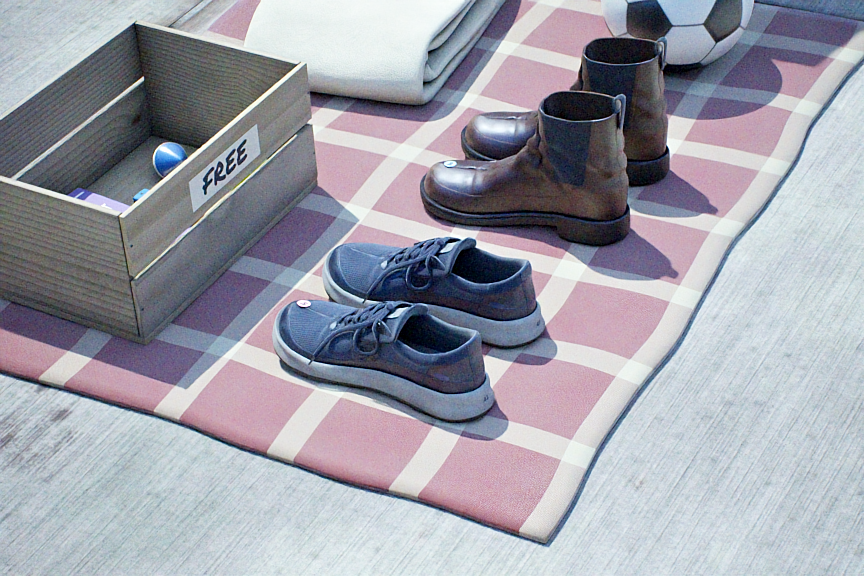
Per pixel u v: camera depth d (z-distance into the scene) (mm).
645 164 2540
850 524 2036
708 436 2161
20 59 2954
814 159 2604
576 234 2454
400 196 2580
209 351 2327
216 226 2408
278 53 2785
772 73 2775
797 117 2674
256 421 2211
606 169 2385
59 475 2171
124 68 2614
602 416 2183
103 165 2629
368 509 2095
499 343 2290
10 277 2397
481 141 2608
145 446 2203
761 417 2182
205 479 2151
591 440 2151
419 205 2560
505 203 2485
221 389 2262
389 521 2078
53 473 2175
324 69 2761
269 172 2488
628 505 2077
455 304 2306
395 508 2094
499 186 2476
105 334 2364
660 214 2505
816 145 2632
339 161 2660
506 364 2275
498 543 2041
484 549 2035
